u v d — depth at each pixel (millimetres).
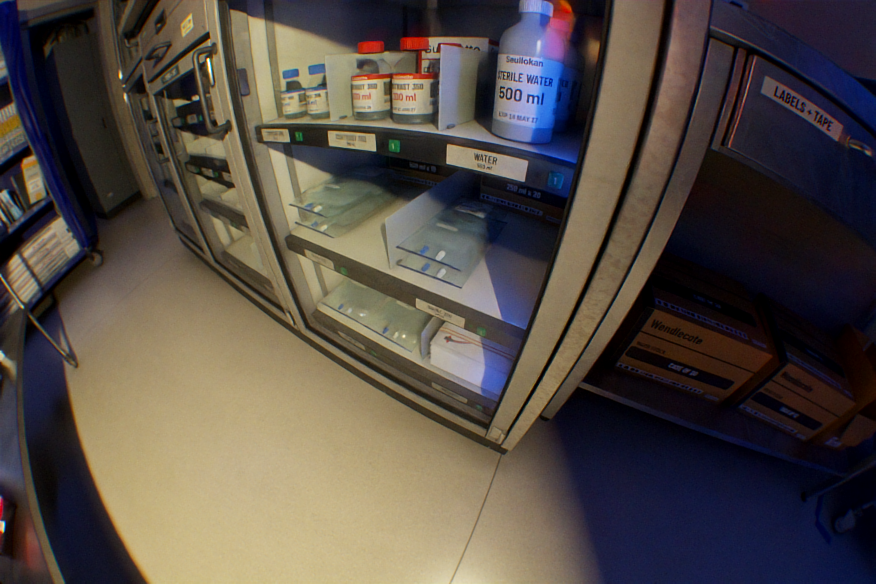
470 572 472
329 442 705
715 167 594
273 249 602
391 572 466
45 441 389
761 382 432
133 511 404
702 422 507
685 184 291
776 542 309
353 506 582
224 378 813
